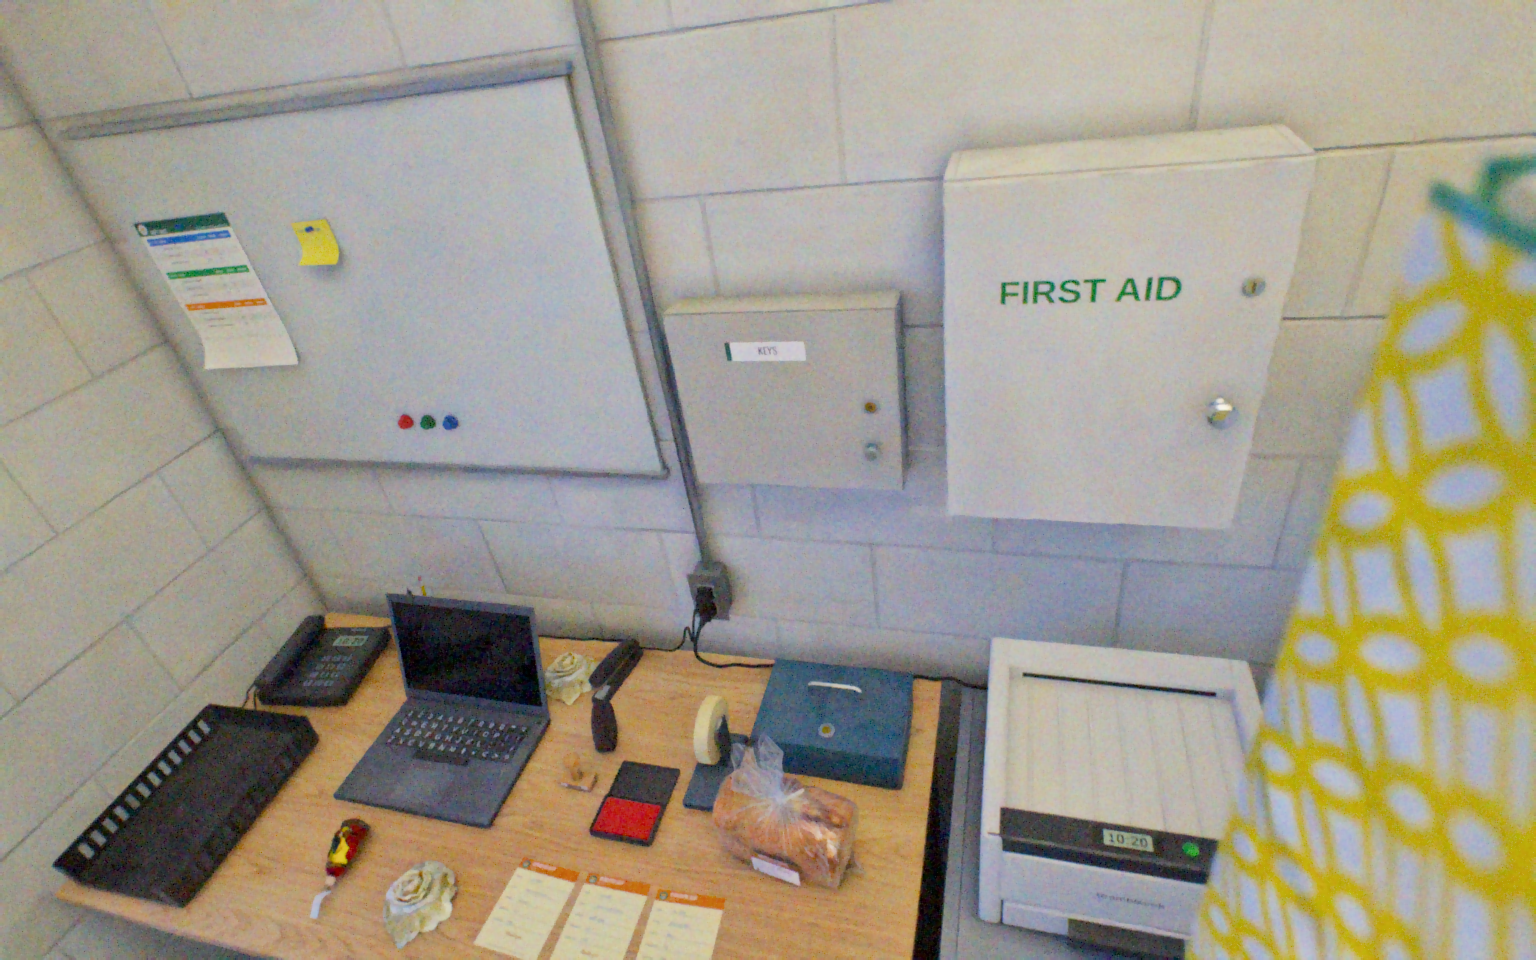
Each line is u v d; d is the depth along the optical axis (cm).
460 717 155.9
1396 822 17.9
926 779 132.3
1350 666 19.5
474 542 167.9
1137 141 91.4
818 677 142.7
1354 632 19.2
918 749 137.2
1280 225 81.6
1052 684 124.4
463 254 126.2
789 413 120.6
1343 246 94.3
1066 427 100.7
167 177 133.1
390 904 125.9
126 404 151.1
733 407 122.7
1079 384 97.0
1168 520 104.3
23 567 136.2
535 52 106.6
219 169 129.4
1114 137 94.3
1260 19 84.4
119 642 151.5
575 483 150.2
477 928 122.1
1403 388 17.0
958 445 106.3
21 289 134.4
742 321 113.9
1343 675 19.8
